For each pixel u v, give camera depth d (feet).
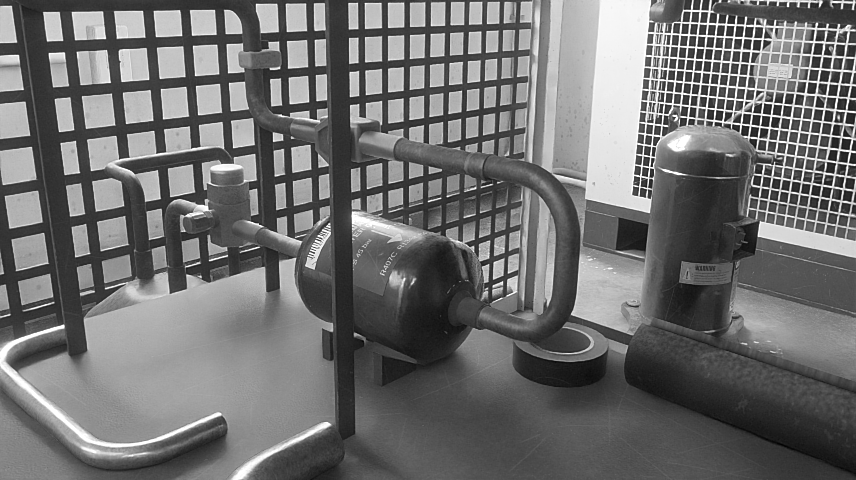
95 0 1.487
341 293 1.283
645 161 7.296
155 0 1.574
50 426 1.341
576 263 1.301
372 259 1.517
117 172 2.354
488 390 1.543
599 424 1.429
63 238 1.590
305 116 6.820
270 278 2.007
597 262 6.384
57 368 1.604
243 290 2.024
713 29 6.435
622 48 6.111
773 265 5.674
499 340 1.761
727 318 4.716
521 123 9.186
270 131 1.796
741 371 1.364
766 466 1.311
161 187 2.810
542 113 4.382
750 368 1.362
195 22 5.864
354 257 1.545
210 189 1.958
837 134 6.379
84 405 1.466
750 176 4.452
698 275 4.555
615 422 1.437
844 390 1.274
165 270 6.061
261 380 1.568
